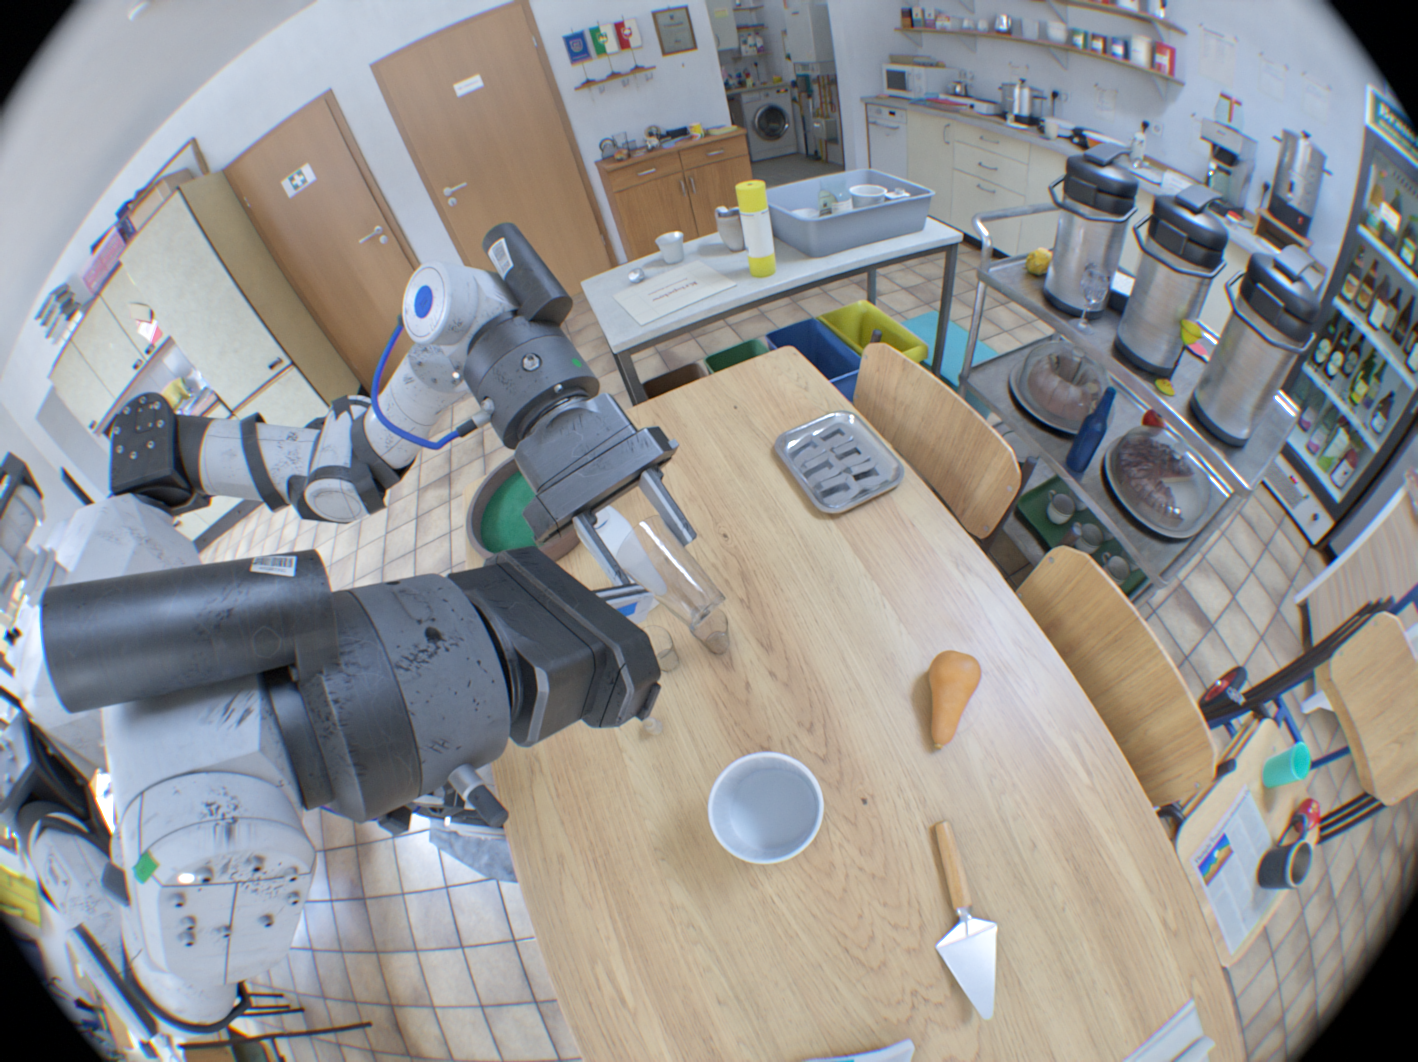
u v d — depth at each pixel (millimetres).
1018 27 1503
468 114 1948
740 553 737
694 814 524
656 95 2272
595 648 206
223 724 82
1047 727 480
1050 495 1209
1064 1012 246
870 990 348
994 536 749
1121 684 496
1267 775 384
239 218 1613
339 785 109
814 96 3745
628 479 337
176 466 311
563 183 2493
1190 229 418
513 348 310
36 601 126
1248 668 868
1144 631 453
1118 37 999
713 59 2173
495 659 164
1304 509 952
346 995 793
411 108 1772
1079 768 435
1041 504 1238
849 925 405
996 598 601
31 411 1122
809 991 363
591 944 435
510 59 1792
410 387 372
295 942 902
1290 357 340
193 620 76
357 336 2613
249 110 1249
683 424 937
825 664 607
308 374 2225
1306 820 242
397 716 126
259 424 392
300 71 1269
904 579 653
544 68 1916
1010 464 663
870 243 1035
